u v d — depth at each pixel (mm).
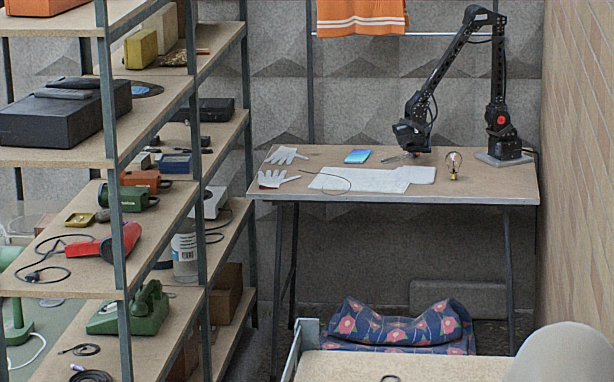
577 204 3093
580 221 3001
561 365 1428
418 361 1675
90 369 3485
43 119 3099
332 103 4967
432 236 5088
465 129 4928
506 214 4358
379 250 5136
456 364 1664
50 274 3242
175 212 3688
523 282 5096
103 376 3464
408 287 5168
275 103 4988
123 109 3406
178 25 4424
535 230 4840
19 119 3117
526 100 4857
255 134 5051
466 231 5062
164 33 4151
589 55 2843
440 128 4916
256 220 5166
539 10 4755
